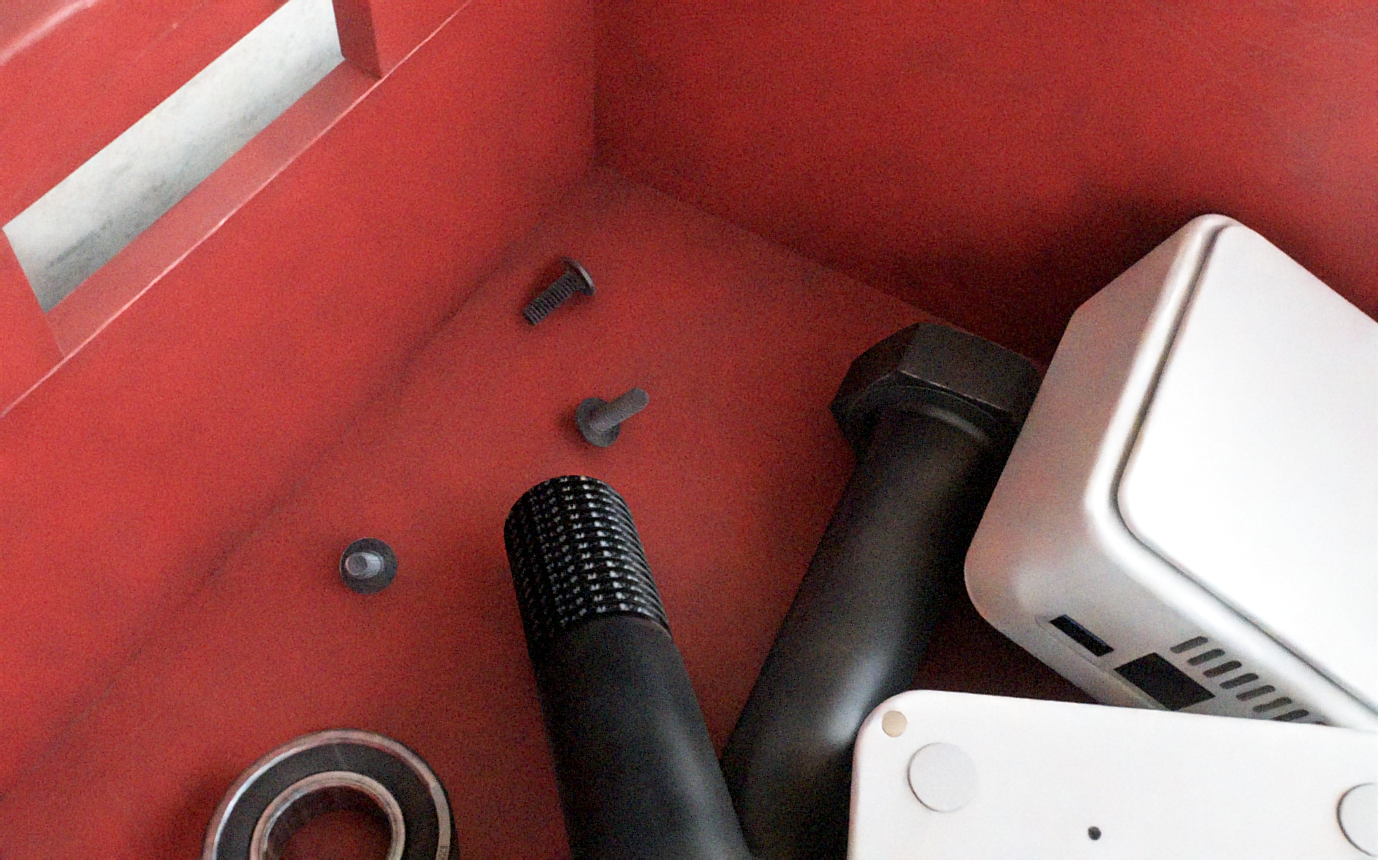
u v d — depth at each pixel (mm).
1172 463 282
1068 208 361
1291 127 314
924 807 249
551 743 283
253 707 328
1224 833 243
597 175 439
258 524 356
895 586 314
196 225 289
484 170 380
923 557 320
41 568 288
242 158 301
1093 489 277
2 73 225
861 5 349
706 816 254
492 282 410
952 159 368
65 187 473
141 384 290
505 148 385
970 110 355
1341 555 290
